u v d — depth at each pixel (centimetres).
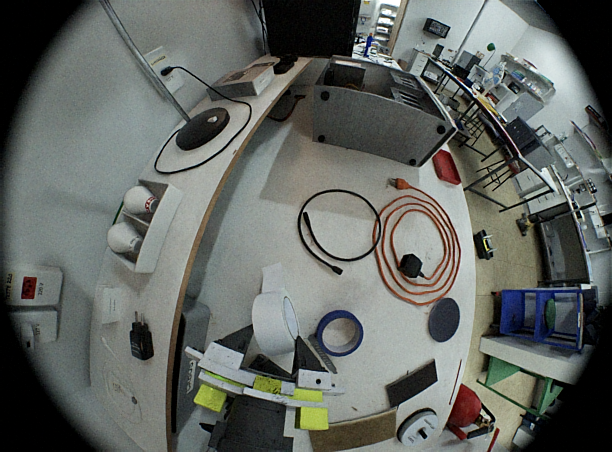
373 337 23.9
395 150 35.6
